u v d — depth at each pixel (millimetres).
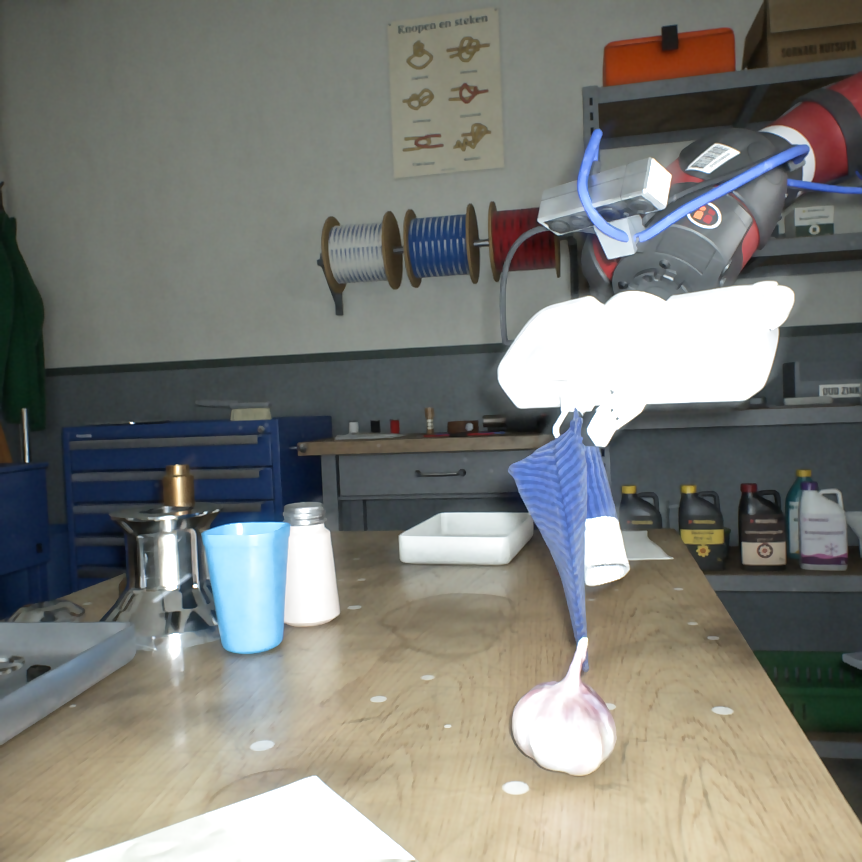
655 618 688
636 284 579
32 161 2809
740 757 421
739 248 557
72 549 2319
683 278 552
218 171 2668
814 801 374
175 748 462
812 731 2041
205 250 2690
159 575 680
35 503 2231
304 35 2587
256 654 634
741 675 542
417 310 2551
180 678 584
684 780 399
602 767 417
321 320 2618
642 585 809
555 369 552
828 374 2228
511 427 2303
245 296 2668
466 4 2477
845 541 1999
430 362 2548
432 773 418
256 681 571
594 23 2402
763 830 351
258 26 2618
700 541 2067
